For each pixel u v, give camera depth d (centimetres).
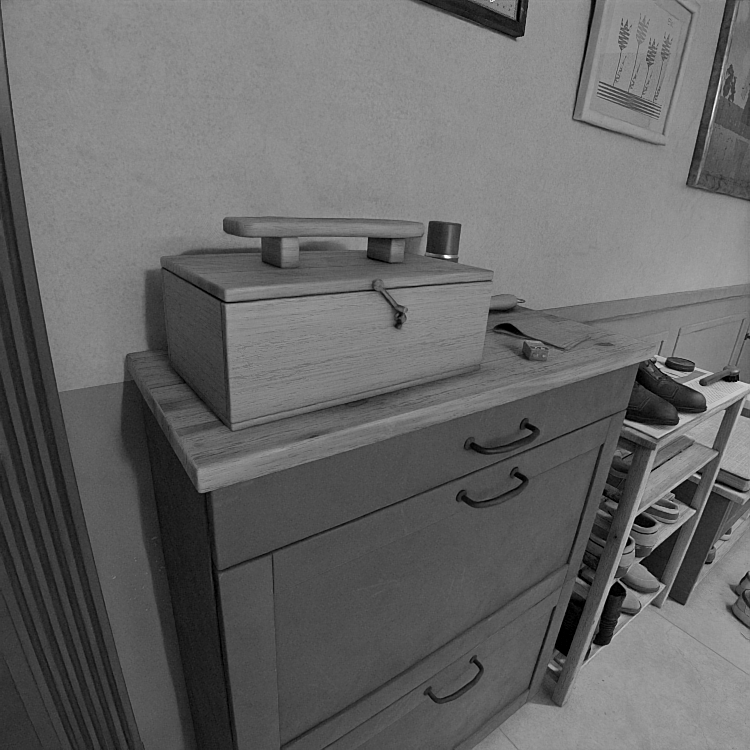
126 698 74.8
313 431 43.8
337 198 70.4
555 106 90.9
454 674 81.2
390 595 61.9
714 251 162.2
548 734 111.1
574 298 117.4
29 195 48.6
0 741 77.7
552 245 104.9
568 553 94.4
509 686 102.1
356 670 63.5
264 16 55.9
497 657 91.6
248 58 56.6
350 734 67.6
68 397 57.7
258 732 54.8
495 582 79.1
